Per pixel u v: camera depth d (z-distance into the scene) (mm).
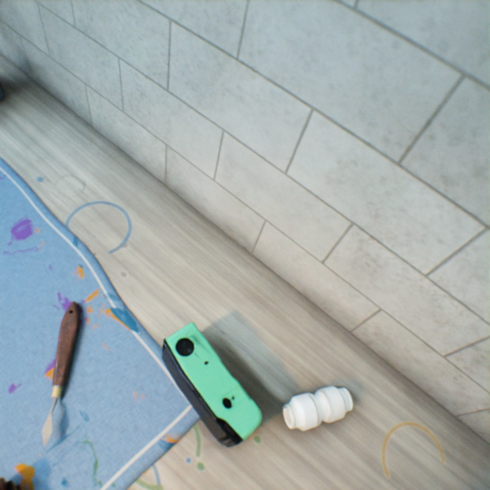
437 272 295
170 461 333
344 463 356
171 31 322
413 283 320
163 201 490
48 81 542
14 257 413
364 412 386
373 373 412
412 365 392
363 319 399
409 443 375
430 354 362
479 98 200
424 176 252
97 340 380
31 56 529
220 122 355
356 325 415
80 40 421
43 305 390
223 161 389
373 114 249
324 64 250
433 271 297
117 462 324
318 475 346
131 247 446
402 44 210
